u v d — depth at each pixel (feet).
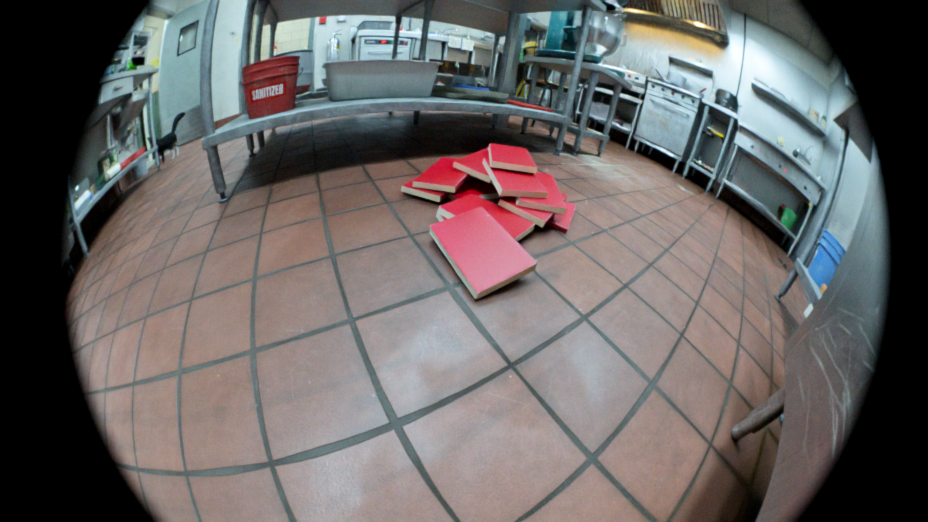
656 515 0.449
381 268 1.367
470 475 0.645
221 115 5.913
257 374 0.737
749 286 1.849
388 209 1.881
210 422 0.479
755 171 5.201
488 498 0.583
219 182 1.580
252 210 1.657
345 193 2.023
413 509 0.521
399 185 2.250
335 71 2.036
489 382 0.943
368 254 1.442
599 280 1.547
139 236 1.029
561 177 3.134
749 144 4.227
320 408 0.726
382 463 0.629
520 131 5.674
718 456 0.578
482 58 9.567
